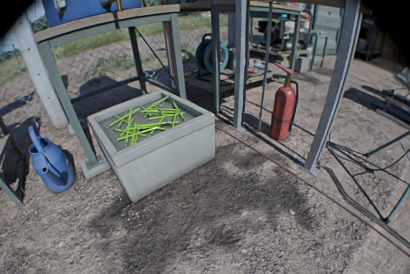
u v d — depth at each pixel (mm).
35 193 900
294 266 587
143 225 744
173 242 686
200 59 1347
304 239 653
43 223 759
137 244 685
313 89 1706
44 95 1229
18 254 642
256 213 753
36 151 872
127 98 1725
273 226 705
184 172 931
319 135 766
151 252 661
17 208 826
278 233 682
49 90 1235
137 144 712
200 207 792
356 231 646
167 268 617
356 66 2651
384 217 668
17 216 788
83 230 733
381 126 1201
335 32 2945
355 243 612
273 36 1782
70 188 913
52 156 804
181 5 1057
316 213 727
